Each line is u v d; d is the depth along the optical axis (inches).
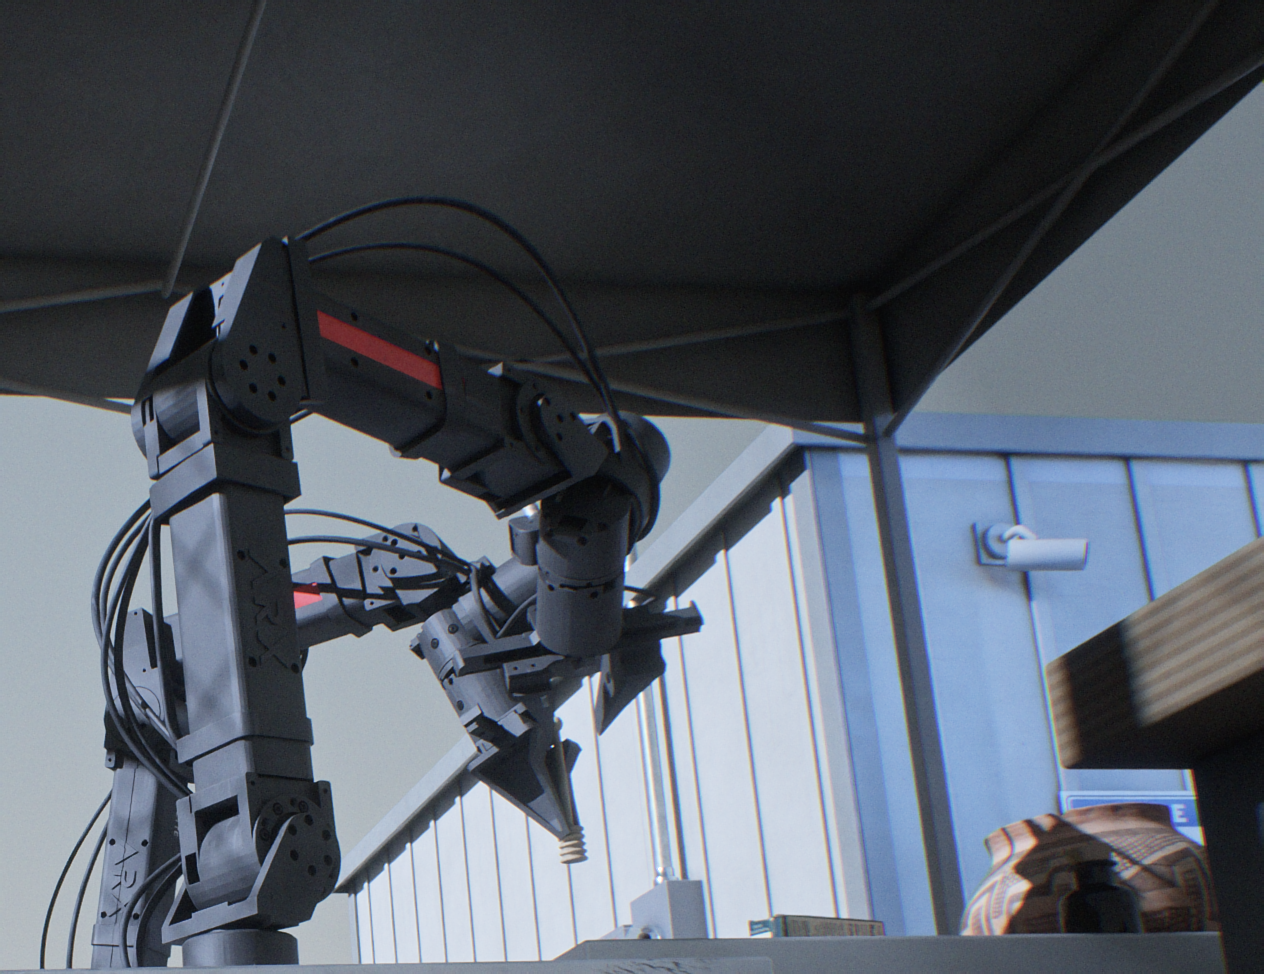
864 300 135.80
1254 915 25.71
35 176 121.40
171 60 113.20
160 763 45.30
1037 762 178.04
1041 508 184.74
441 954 285.93
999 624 180.96
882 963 44.59
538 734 59.49
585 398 132.63
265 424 44.32
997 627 180.85
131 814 66.00
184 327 47.87
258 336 44.54
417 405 48.42
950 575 181.43
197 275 130.38
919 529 182.13
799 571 183.75
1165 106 107.71
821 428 133.21
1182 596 24.65
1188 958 45.82
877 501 133.17
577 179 126.13
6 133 118.22
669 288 135.79
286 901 41.41
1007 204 121.86
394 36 114.01
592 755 230.90
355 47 114.20
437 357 49.06
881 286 136.12
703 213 130.05
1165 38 107.69
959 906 125.59
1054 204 114.86
